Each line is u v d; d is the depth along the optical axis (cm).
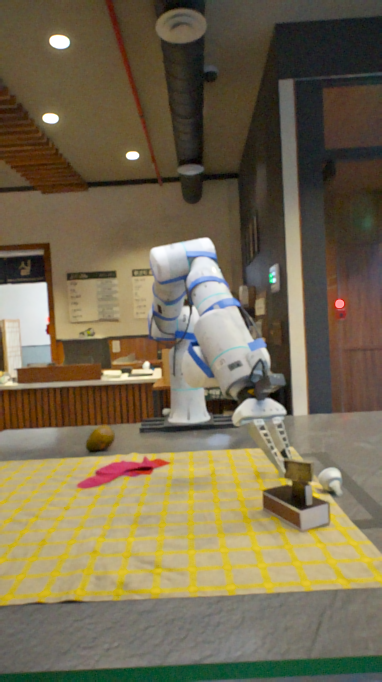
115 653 54.0
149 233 506.2
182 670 51.7
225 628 57.4
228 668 51.7
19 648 55.7
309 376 258.1
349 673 51.7
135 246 507.1
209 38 259.8
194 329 106.0
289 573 68.8
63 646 55.6
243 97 330.4
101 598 65.0
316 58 249.7
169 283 139.0
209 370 102.5
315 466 118.0
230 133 392.3
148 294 507.4
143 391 316.5
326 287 256.1
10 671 52.0
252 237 388.4
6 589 68.5
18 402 319.1
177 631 57.3
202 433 159.7
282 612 59.9
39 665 52.7
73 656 53.9
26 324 720.4
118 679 51.8
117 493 105.8
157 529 86.0
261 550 76.2
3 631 59.0
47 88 304.2
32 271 514.4
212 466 122.1
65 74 288.7
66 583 69.1
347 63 249.3
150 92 316.4
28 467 129.9
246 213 434.8
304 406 258.8
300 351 257.7
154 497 102.2
